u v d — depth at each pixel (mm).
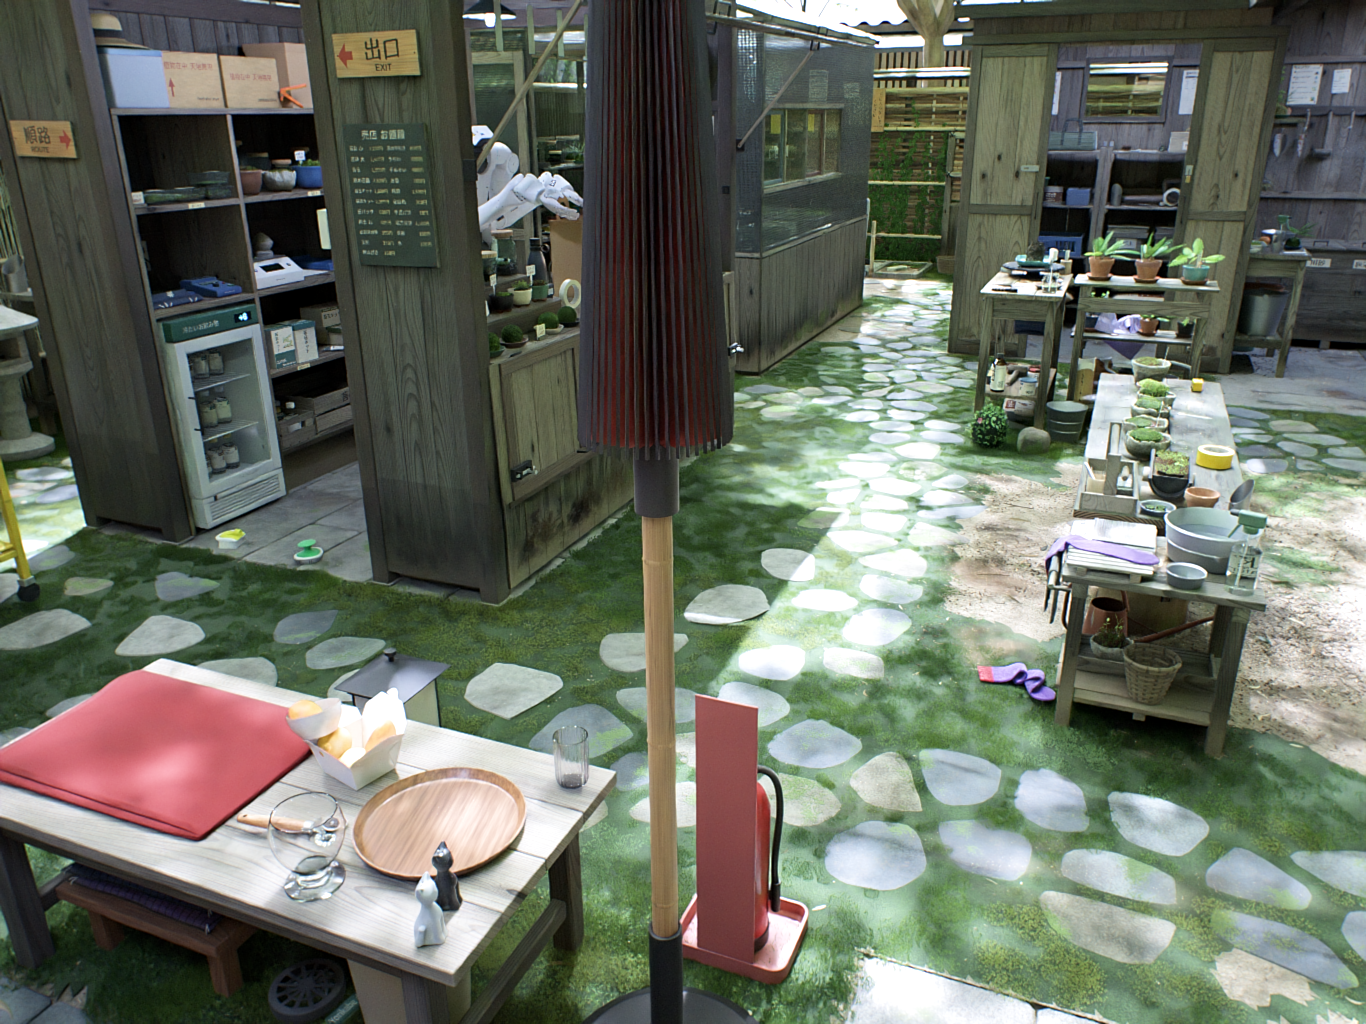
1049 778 2647
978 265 6963
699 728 1885
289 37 4939
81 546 4105
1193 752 2751
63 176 3697
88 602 3625
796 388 6346
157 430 3955
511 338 3549
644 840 2425
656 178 1230
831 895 2256
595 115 1218
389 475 3575
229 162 4150
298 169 4589
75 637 3394
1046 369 5226
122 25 4141
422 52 2997
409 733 2112
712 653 3269
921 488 4675
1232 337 6514
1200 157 6265
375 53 3042
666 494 1403
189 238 4362
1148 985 2023
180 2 4335
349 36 3056
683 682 3092
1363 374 6608
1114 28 6235
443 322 3280
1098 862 2352
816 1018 1954
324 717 1907
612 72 1186
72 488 4743
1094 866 2340
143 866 1746
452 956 1553
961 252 6969
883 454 5134
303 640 3364
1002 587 3709
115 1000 1991
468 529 3520
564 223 4426
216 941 1925
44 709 2985
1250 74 6032
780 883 2087
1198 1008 1970
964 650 3272
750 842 1927
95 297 3837
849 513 4392
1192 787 2610
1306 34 7180
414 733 2112
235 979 2013
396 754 1986
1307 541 4084
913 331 7967
